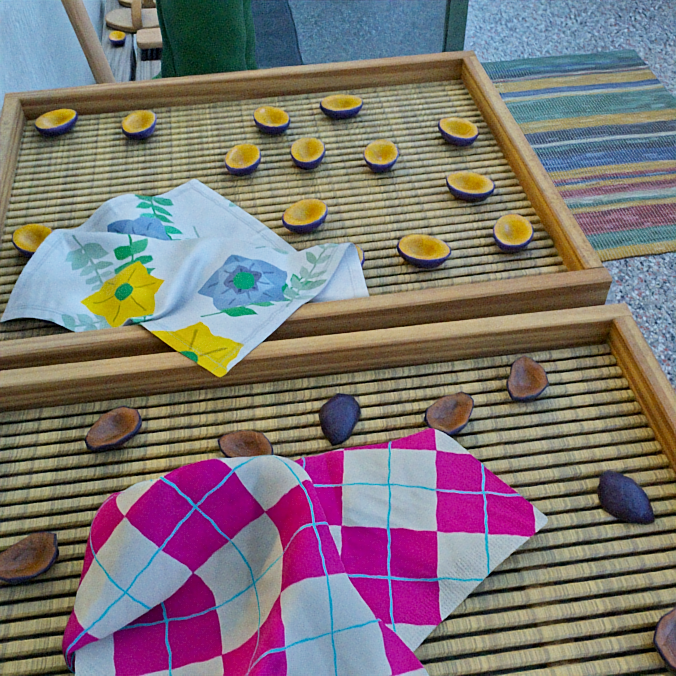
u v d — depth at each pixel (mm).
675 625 454
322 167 794
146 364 579
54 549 490
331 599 427
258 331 599
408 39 2131
